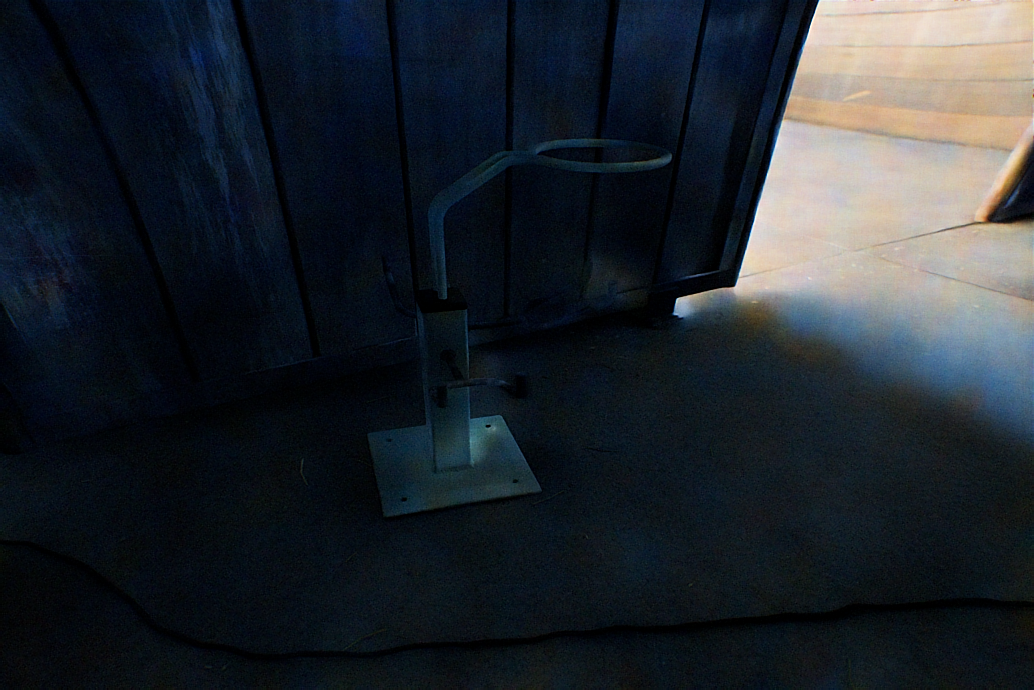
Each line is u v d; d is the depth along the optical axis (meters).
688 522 0.825
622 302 1.302
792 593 0.731
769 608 0.712
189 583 0.727
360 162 0.891
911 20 3.119
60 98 0.706
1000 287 1.544
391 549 0.775
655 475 0.906
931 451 0.971
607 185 1.123
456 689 0.621
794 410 1.061
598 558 0.768
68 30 0.685
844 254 1.739
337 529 0.803
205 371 0.949
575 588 0.729
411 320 1.076
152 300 0.858
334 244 0.937
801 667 0.651
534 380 1.130
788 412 1.056
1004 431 1.021
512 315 1.181
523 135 0.993
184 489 0.864
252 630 0.675
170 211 0.810
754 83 1.161
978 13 2.939
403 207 0.958
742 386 1.125
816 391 1.115
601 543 0.790
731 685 0.632
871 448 0.974
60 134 0.720
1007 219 2.029
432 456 0.887
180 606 0.701
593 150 1.071
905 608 0.715
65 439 0.902
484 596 0.717
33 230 0.756
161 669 0.638
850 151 2.966
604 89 1.024
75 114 0.717
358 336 1.043
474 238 1.050
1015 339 1.304
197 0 0.716
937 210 2.121
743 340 1.282
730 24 1.068
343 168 0.884
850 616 0.706
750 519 0.833
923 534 0.818
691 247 1.320
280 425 0.996
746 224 1.358
